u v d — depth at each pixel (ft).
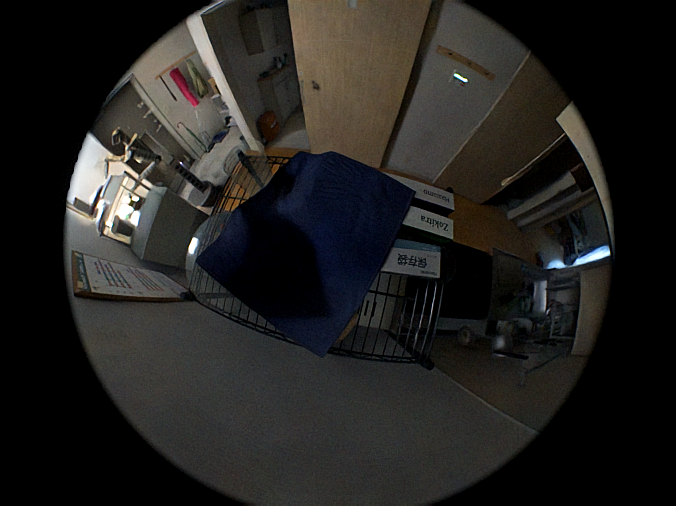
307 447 0.280
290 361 0.944
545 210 3.832
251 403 0.431
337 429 0.402
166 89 2.263
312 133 5.073
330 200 0.986
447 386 0.753
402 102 3.297
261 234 0.931
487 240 5.639
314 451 0.266
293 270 1.008
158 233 1.457
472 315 2.444
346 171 1.042
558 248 5.716
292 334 0.912
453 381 0.800
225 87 3.035
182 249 1.995
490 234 5.711
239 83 3.492
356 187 1.014
